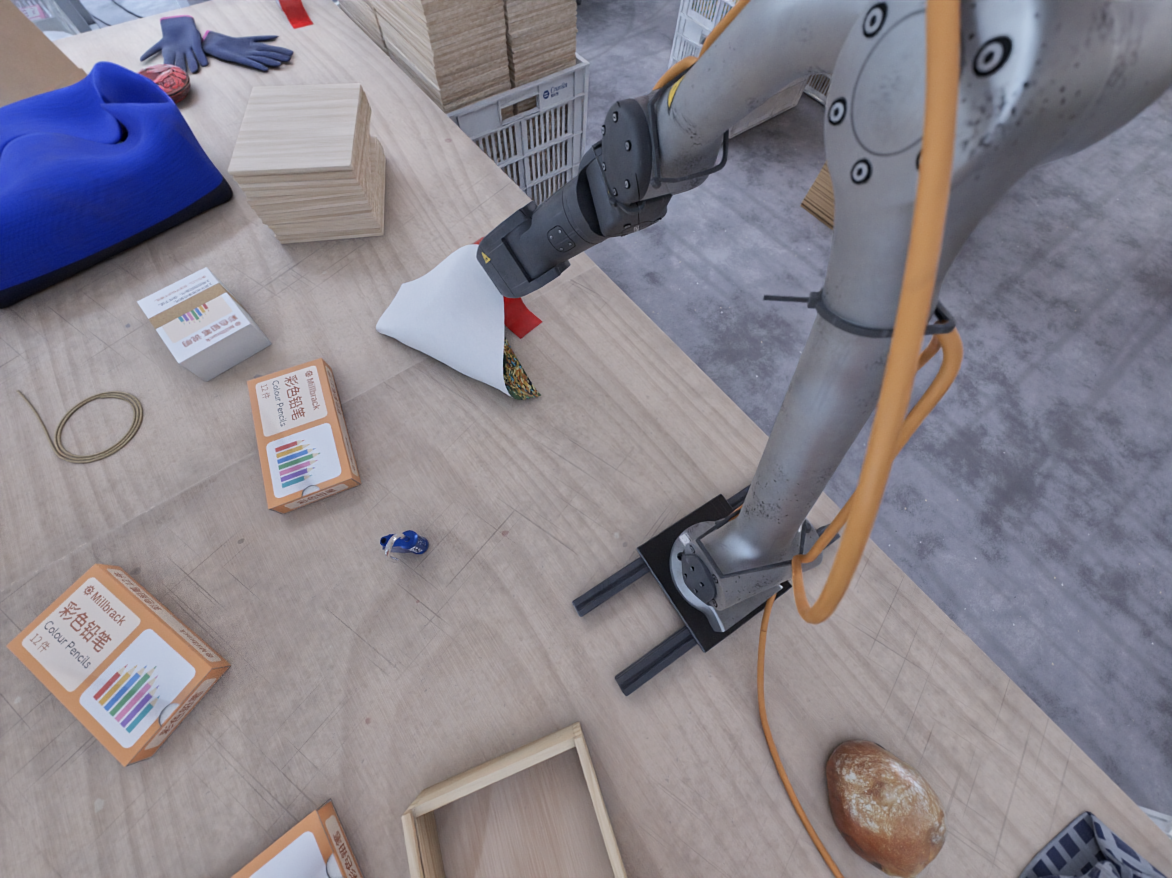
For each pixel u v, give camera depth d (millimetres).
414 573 501
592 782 376
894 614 501
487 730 441
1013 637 1197
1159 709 1136
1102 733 1109
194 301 590
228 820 405
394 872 394
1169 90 2397
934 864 410
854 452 1413
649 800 422
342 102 661
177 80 823
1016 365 1581
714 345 1570
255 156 603
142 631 442
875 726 455
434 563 506
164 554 500
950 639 492
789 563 342
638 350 641
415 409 588
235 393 588
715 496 552
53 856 390
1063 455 1435
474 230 731
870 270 164
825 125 155
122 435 558
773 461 276
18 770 414
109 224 634
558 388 610
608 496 547
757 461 574
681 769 433
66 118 671
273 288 665
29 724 429
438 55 847
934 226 107
